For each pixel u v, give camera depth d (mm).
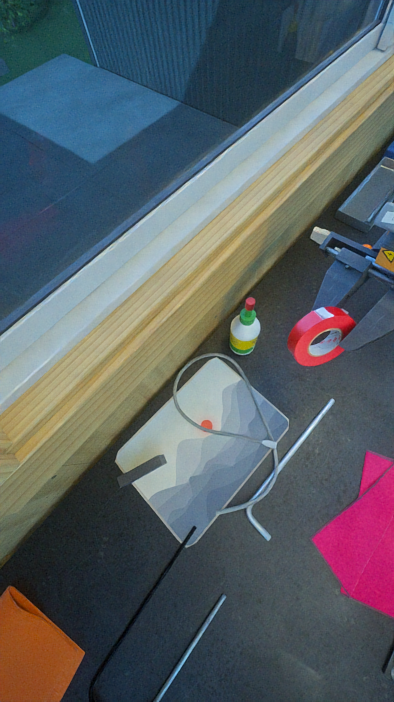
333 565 398
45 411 280
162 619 385
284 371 522
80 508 445
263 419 479
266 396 504
